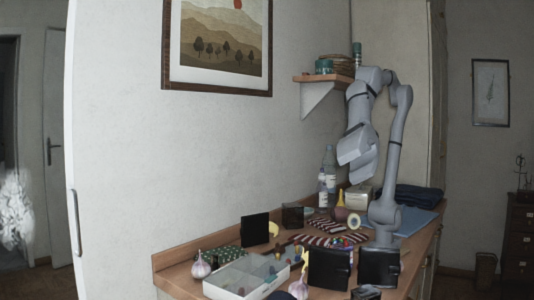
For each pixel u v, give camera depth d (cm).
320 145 180.6
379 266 83.5
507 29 235.7
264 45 132.7
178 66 97.8
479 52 256.5
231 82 117.8
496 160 252.8
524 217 202.1
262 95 131.7
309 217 149.2
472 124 264.3
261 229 116.7
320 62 146.6
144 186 91.5
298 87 158.7
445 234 286.4
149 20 89.4
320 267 85.2
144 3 87.4
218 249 107.0
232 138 121.9
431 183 194.4
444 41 248.2
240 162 126.3
